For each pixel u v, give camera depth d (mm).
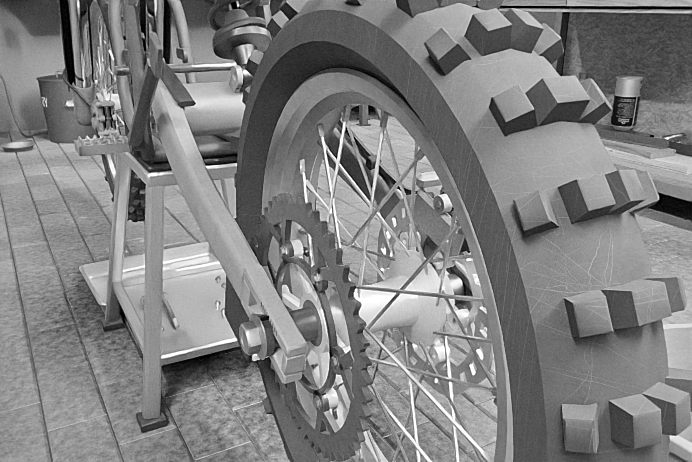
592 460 392
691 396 412
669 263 1852
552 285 387
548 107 403
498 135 410
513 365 409
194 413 1186
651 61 2757
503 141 408
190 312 1338
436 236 638
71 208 2339
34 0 3532
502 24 430
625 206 395
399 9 488
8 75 3577
